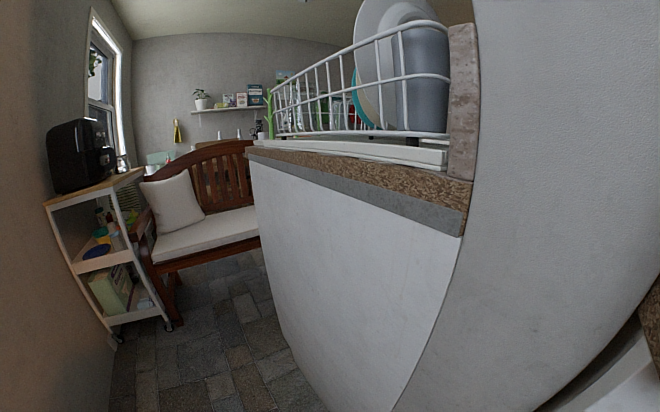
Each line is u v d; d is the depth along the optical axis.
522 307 0.091
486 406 0.107
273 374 0.750
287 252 0.450
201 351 0.812
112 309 0.692
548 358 0.071
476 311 0.120
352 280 0.251
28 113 0.276
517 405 0.083
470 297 0.123
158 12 1.115
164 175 1.102
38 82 0.290
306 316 0.455
